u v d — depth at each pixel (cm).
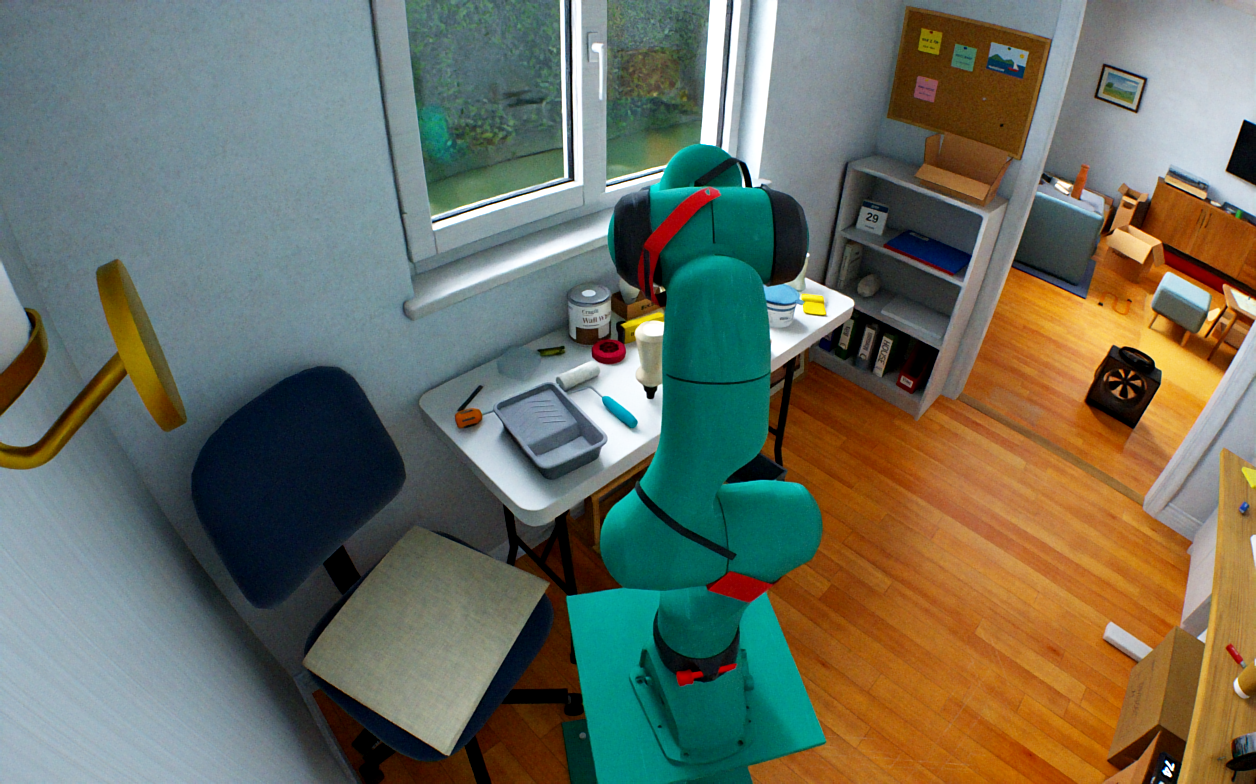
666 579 60.8
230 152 77.9
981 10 173.7
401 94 100.5
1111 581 177.2
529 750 138.9
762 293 54.9
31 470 41.9
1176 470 186.8
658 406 127.6
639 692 83.2
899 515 204.0
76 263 66.7
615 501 191.2
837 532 198.0
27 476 40.4
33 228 59.3
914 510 205.8
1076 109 465.3
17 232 57.5
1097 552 187.9
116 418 81.4
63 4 48.2
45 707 26.3
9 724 21.3
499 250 135.9
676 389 56.7
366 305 110.5
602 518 201.1
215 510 86.0
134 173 68.0
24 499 37.9
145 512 81.3
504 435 119.1
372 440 114.8
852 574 184.3
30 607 31.0
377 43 92.6
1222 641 80.0
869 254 256.8
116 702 37.6
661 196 59.4
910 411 248.3
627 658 88.5
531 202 136.2
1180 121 393.0
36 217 59.0
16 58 46.8
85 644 37.6
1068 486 215.1
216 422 96.9
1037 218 364.3
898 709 147.7
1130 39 392.9
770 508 62.4
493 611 117.7
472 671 107.1
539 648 115.9
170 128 69.0
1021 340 304.3
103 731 32.5
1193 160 399.0
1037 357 291.3
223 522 87.7
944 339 219.6
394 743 95.7
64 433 21.7
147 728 40.7
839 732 143.5
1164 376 285.0
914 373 257.3
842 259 249.5
